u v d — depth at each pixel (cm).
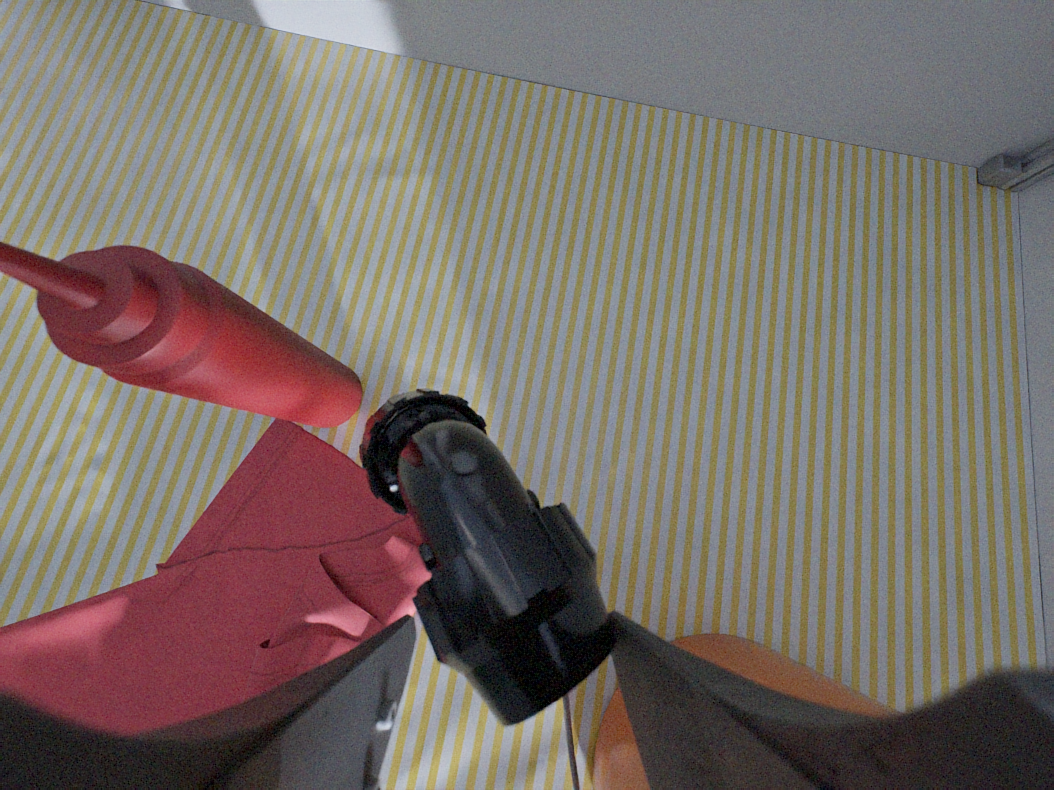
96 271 12.8
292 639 26.1
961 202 35.5
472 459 13.0
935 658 28.2
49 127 33.6
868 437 31.1
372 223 33.0
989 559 29.7
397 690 11.0
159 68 35.1
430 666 26.9
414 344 31.2
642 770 19.1
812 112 34.2
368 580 27.4
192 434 29.2
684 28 30.0
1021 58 28.1
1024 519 30.3
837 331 32.7
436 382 30.7
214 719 5.8
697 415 30.9
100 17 35.8
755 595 28.6
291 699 6.7
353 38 35.6
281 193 33.2
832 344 32.5
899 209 35.2
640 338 32.0
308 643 25.7
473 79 36.1
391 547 27.1
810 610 28.5
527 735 26.4
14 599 26.8
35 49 34.9
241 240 32.3
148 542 27.7
